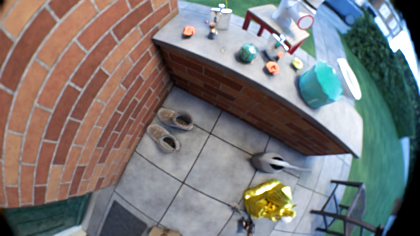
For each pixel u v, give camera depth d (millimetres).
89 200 750
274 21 642
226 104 877
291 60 503
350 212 310
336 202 589
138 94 682
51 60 181
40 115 193
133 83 598
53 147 260
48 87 201
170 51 632
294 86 459
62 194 305
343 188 721
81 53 271
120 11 314
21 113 121
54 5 106
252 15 682
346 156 839
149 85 745
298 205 750
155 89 834
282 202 552
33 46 109
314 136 568
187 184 853
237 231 721
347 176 759
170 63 755
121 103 578
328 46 1363
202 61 533
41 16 89
